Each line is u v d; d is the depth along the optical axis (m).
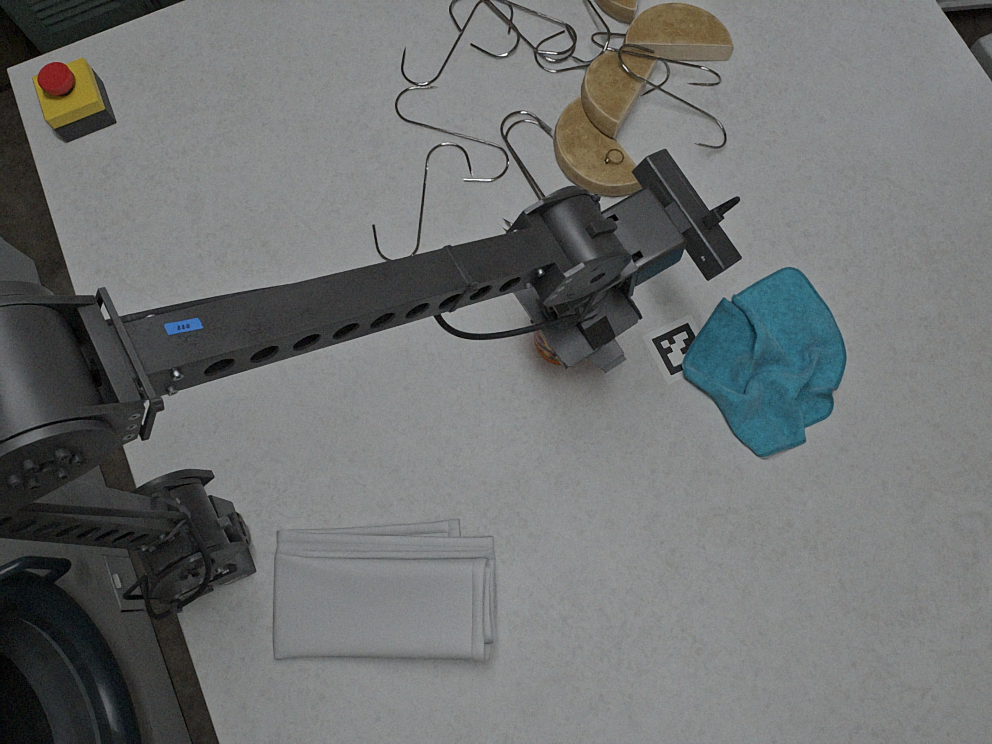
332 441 0.928
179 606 0.786
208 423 0.936
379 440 0.928
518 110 1.034
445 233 0.992
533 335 0.957
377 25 1.071
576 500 0.906
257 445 0.929
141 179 1.019
